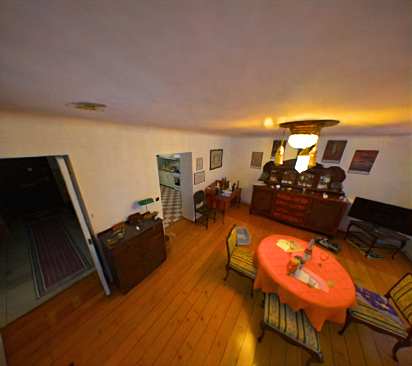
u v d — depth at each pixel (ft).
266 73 1.357
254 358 4.742
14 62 1.241
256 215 14.012
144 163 7.304
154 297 6.521
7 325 5.447
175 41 0.944
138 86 1.739
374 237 8.608
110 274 7.069
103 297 6.480
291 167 11.662
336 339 5.242
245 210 14.992
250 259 6.930
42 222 12.110
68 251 9.055
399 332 4.455
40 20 0.796
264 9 0.706
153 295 6.601
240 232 11.047
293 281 4.896
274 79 1.482
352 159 10.046
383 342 5.187
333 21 0.768
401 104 2.284
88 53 1.092
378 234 8.632
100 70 1.356
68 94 2.107
